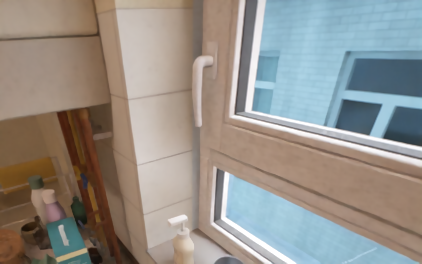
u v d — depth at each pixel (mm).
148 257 867
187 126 682
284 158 494
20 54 512
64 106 597
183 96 633
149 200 738
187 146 714
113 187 915
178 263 731
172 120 650
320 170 443
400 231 394
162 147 674
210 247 822
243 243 757
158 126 638
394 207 372
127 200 833
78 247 730
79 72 579
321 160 436
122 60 524
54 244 746
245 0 465
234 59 515
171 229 847
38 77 545
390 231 406
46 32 515
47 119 1591
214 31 523
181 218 654
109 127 728
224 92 562
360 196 405
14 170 1354
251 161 566
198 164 768
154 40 536
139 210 771
